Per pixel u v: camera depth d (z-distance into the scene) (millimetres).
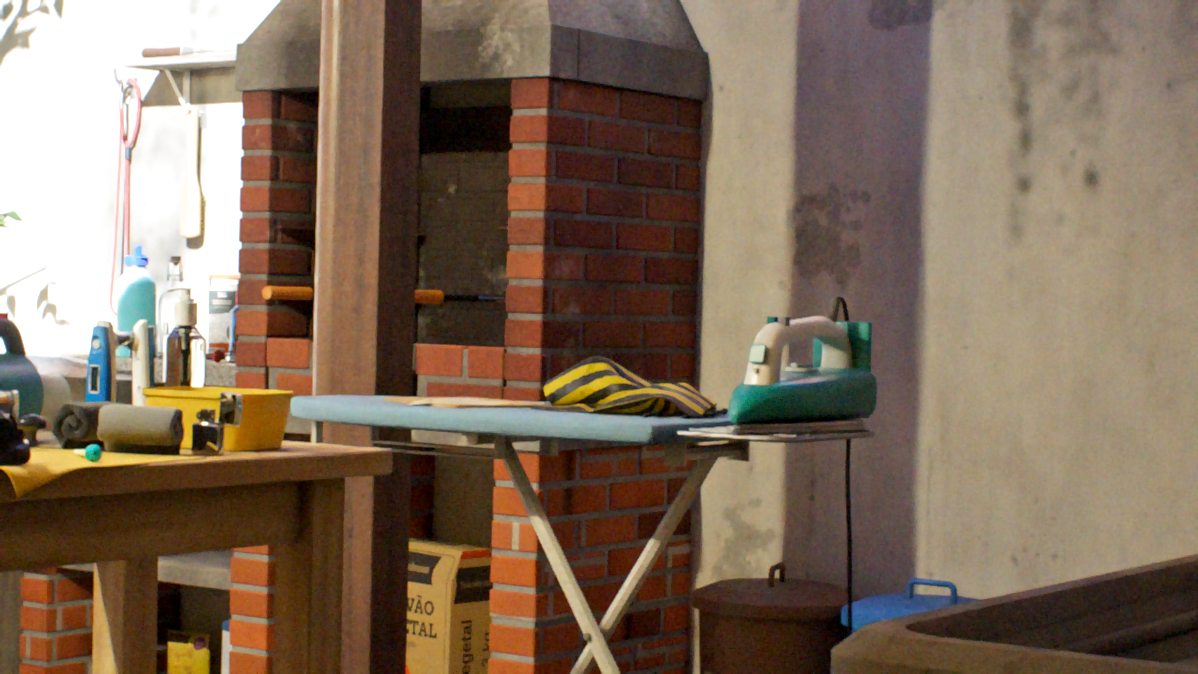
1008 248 4237
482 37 4285
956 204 4300
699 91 4604
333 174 3518
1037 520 4201
